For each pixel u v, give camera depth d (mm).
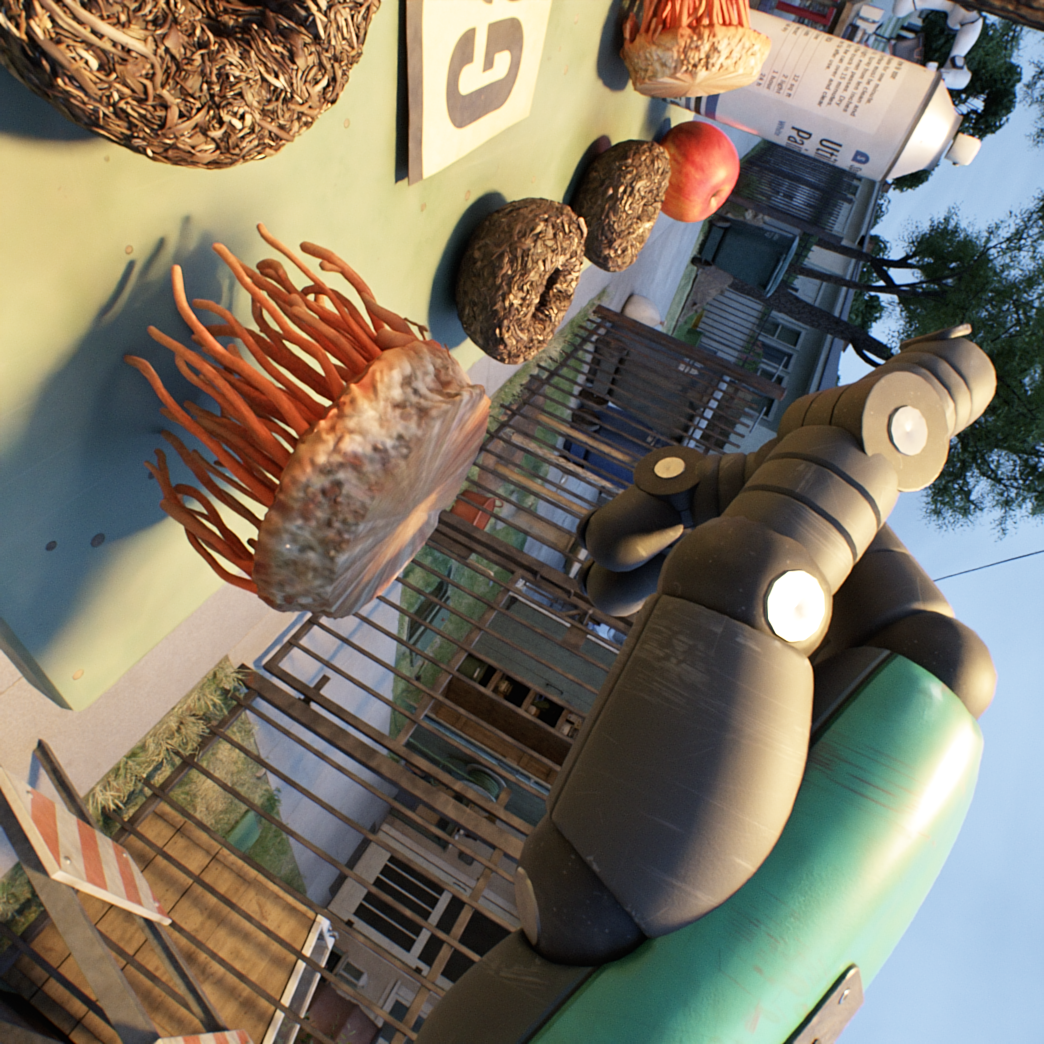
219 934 1892
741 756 95
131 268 151
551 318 335
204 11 111
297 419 131
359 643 3279
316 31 115
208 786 2476
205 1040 959
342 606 155
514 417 3421
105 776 1798
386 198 228
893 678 107
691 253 7058
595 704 113
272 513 129
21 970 1737
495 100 254
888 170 392
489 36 229
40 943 1787
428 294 291
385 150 214
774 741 96
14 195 120
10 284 127
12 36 80
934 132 373
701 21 298
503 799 2128
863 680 108
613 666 116
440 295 302
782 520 110
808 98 384
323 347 165
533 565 2762
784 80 384
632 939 94
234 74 104
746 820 93
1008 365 7484
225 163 114
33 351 139
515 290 278
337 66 120
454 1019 100
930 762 99
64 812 1128
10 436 143
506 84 256
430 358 145
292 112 115
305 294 162
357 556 142
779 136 413
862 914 93
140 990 1763
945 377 123
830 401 123
